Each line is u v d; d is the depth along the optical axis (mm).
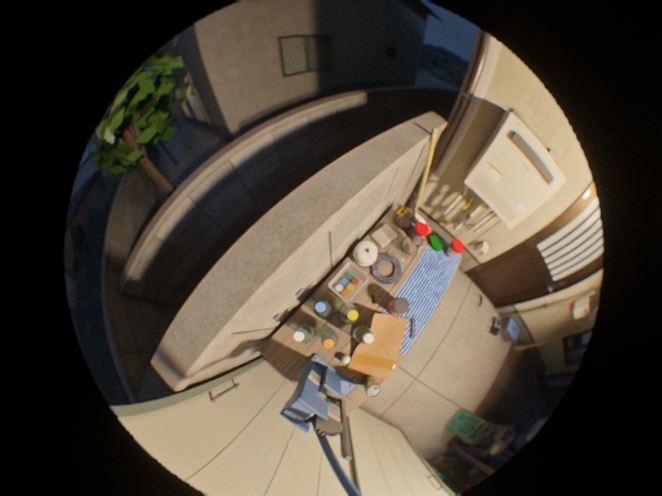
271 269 336
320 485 155
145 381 177
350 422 755
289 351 648
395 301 631
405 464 360
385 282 745
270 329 646
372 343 654
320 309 512
